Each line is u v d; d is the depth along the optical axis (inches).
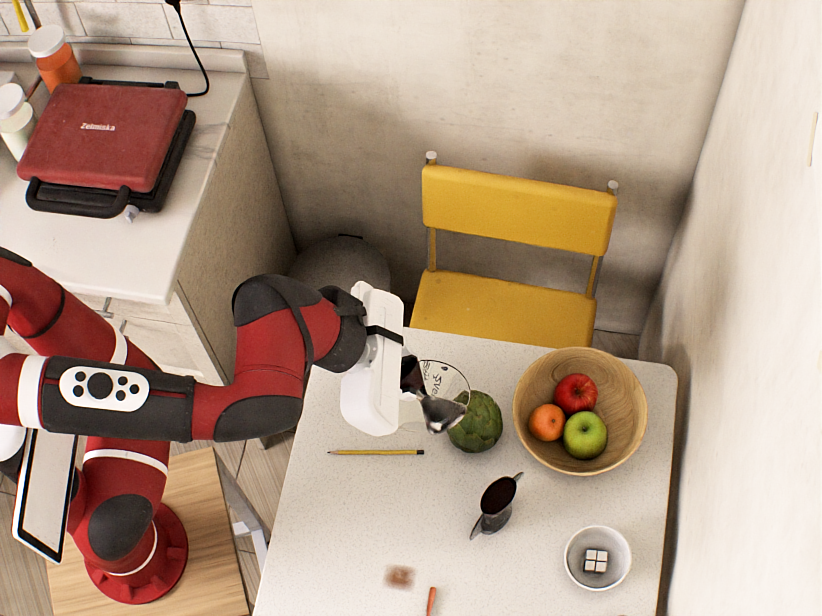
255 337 44.09
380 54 68.97
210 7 67.28
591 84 67.36
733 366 50.49
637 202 78.78
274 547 60.38
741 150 55.07
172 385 42.33
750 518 41.26
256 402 42.61
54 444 50.07
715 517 48.73
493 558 59.33
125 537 53.54
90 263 64.54
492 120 73.31
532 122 72.55
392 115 75.11
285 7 66.12
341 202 87.60
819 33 38.36
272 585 59.16
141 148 63.64
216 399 42.43
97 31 71.46
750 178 51.70
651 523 59.73
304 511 61.48
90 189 65.11
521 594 58.09
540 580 58.45
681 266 75.15
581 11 61.16
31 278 46.45
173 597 64.40
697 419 58.94
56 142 64.53
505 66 67.58
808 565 31.41
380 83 71.90
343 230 91.84
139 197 64.65
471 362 65.97
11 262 45.24
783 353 40.19
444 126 75.12
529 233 73.45
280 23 67.73
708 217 64.80
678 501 60.79
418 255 93.32
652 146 71.99
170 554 64.97
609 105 68.94
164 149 64.11
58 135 64.84
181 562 65.25
